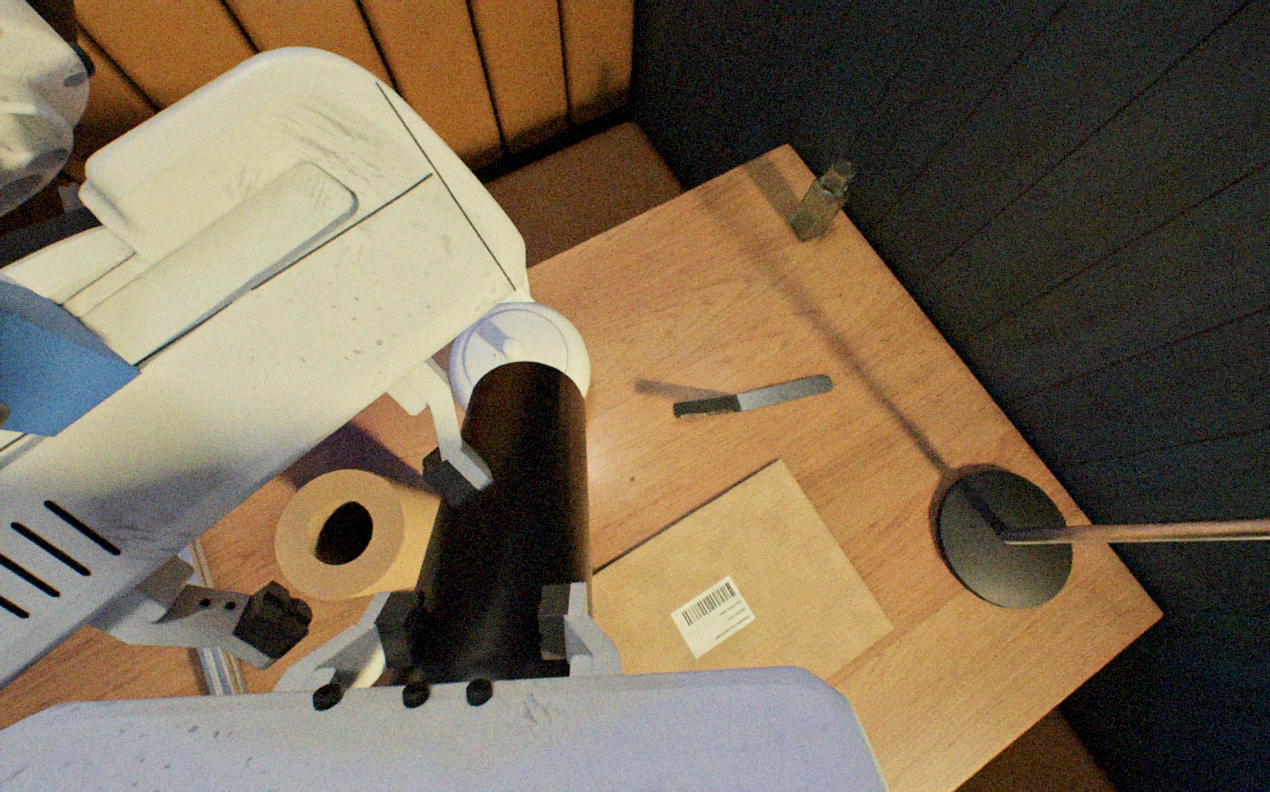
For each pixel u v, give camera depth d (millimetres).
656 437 599
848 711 119
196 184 114
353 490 347
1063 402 563
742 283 661
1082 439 565
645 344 631
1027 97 452
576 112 1008
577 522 229
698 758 109
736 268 667
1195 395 451
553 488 231
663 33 870
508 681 129
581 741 113
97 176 105
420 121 128
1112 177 427
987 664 549
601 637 151
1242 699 550
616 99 1031
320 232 131
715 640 539
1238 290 393
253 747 113
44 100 121
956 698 538
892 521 586
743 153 840
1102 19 385
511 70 859
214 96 108
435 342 146
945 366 644
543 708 121
